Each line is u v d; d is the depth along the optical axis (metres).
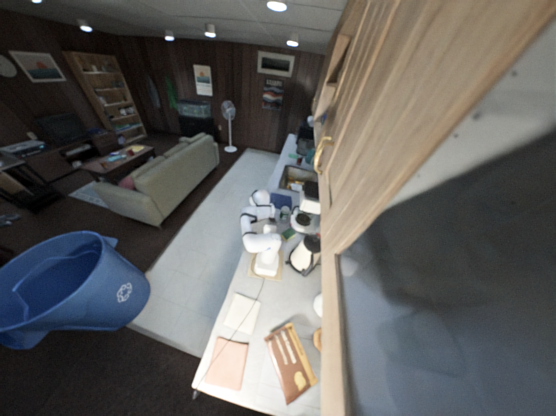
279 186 1.433
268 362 0.547
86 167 2.006
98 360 0.978
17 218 1.663
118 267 1.005
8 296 0.708
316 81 2.752
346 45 1.029
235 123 3.727
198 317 1.305
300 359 0.531
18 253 1.398
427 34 0.156
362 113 0.314
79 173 2.528
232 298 0.707
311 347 0.597
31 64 1.921
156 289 1.413
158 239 1.819
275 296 0.743
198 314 1.322
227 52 2.716
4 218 1.615
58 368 0.906
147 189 1.522
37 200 1.781
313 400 0.478
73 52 2.148
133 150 2.519
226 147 3.975
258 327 0.634
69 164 2.408
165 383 0.961
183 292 1.438
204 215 2.216
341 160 0.397
